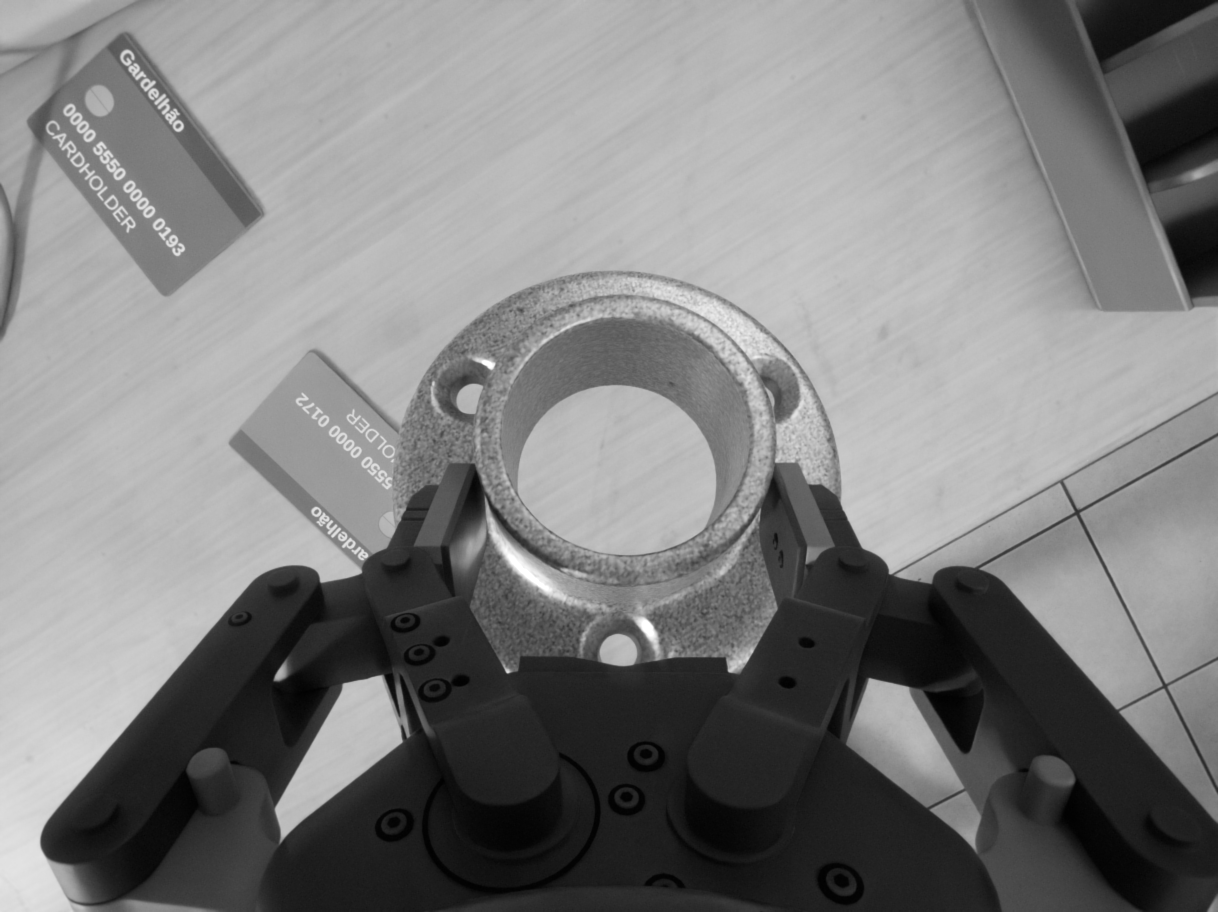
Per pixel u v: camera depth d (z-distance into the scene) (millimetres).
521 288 308
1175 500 1069
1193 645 1107
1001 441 314
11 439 325
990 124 292
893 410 313
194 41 294
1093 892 90
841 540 153
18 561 335
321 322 313
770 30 288
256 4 291
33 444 325
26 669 345
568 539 326
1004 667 113
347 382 317
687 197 300
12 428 324
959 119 292
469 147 299
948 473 317
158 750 101
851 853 88
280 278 310
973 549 1090
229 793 101
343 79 296
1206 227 291
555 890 58
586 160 299
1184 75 281
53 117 300
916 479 317
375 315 312
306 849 89
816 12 287
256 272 310
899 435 314
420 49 293
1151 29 279
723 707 97
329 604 137
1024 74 272
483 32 291
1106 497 1073
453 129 298
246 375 317
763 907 57
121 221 306
